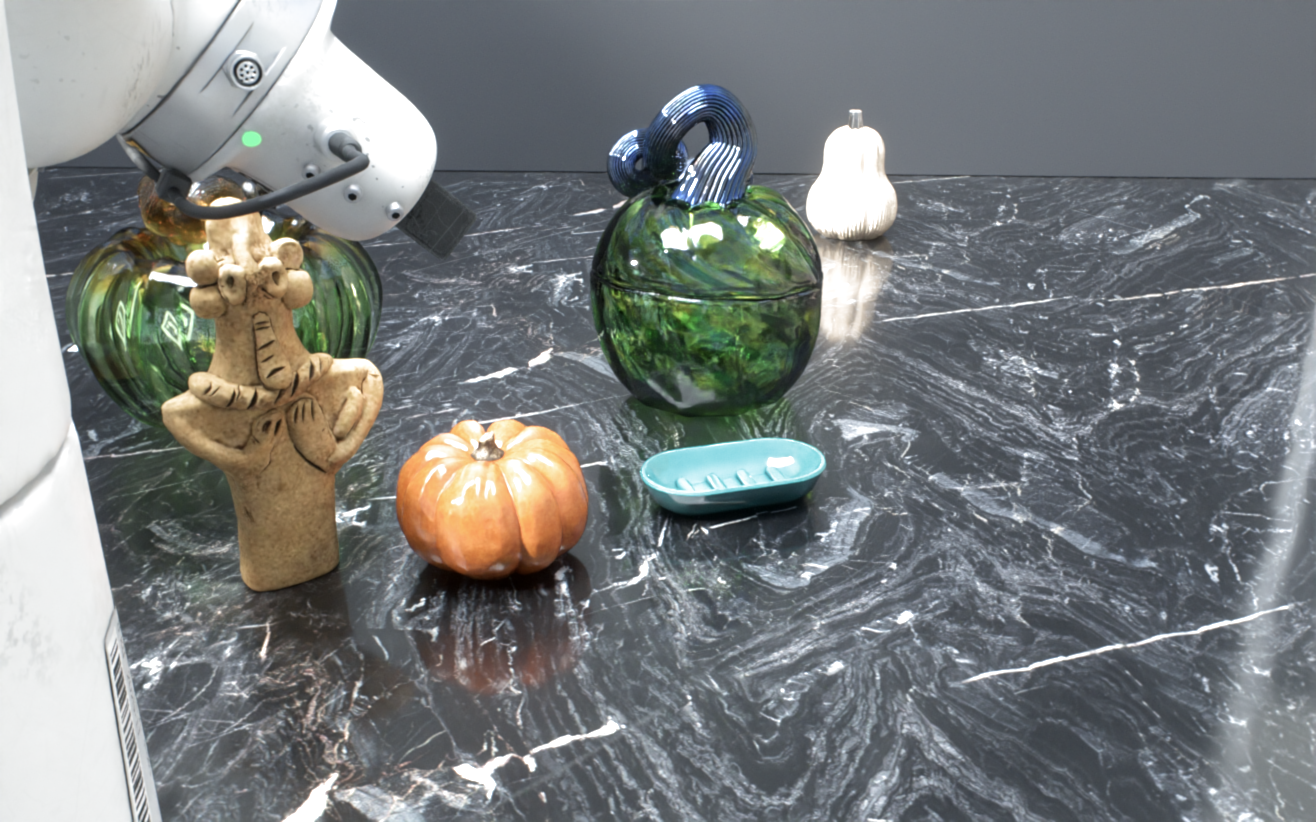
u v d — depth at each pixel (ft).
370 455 2.070
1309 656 1.503
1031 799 1.272
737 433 2.140
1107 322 2.671
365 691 1.455
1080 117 3.955
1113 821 1.240
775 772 1.314
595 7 3.958
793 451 1.956
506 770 1.321
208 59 1.138
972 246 3.252
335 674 1.488
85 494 0.445
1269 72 3.852
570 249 3.262
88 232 3.477
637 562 1.730
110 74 1.006
